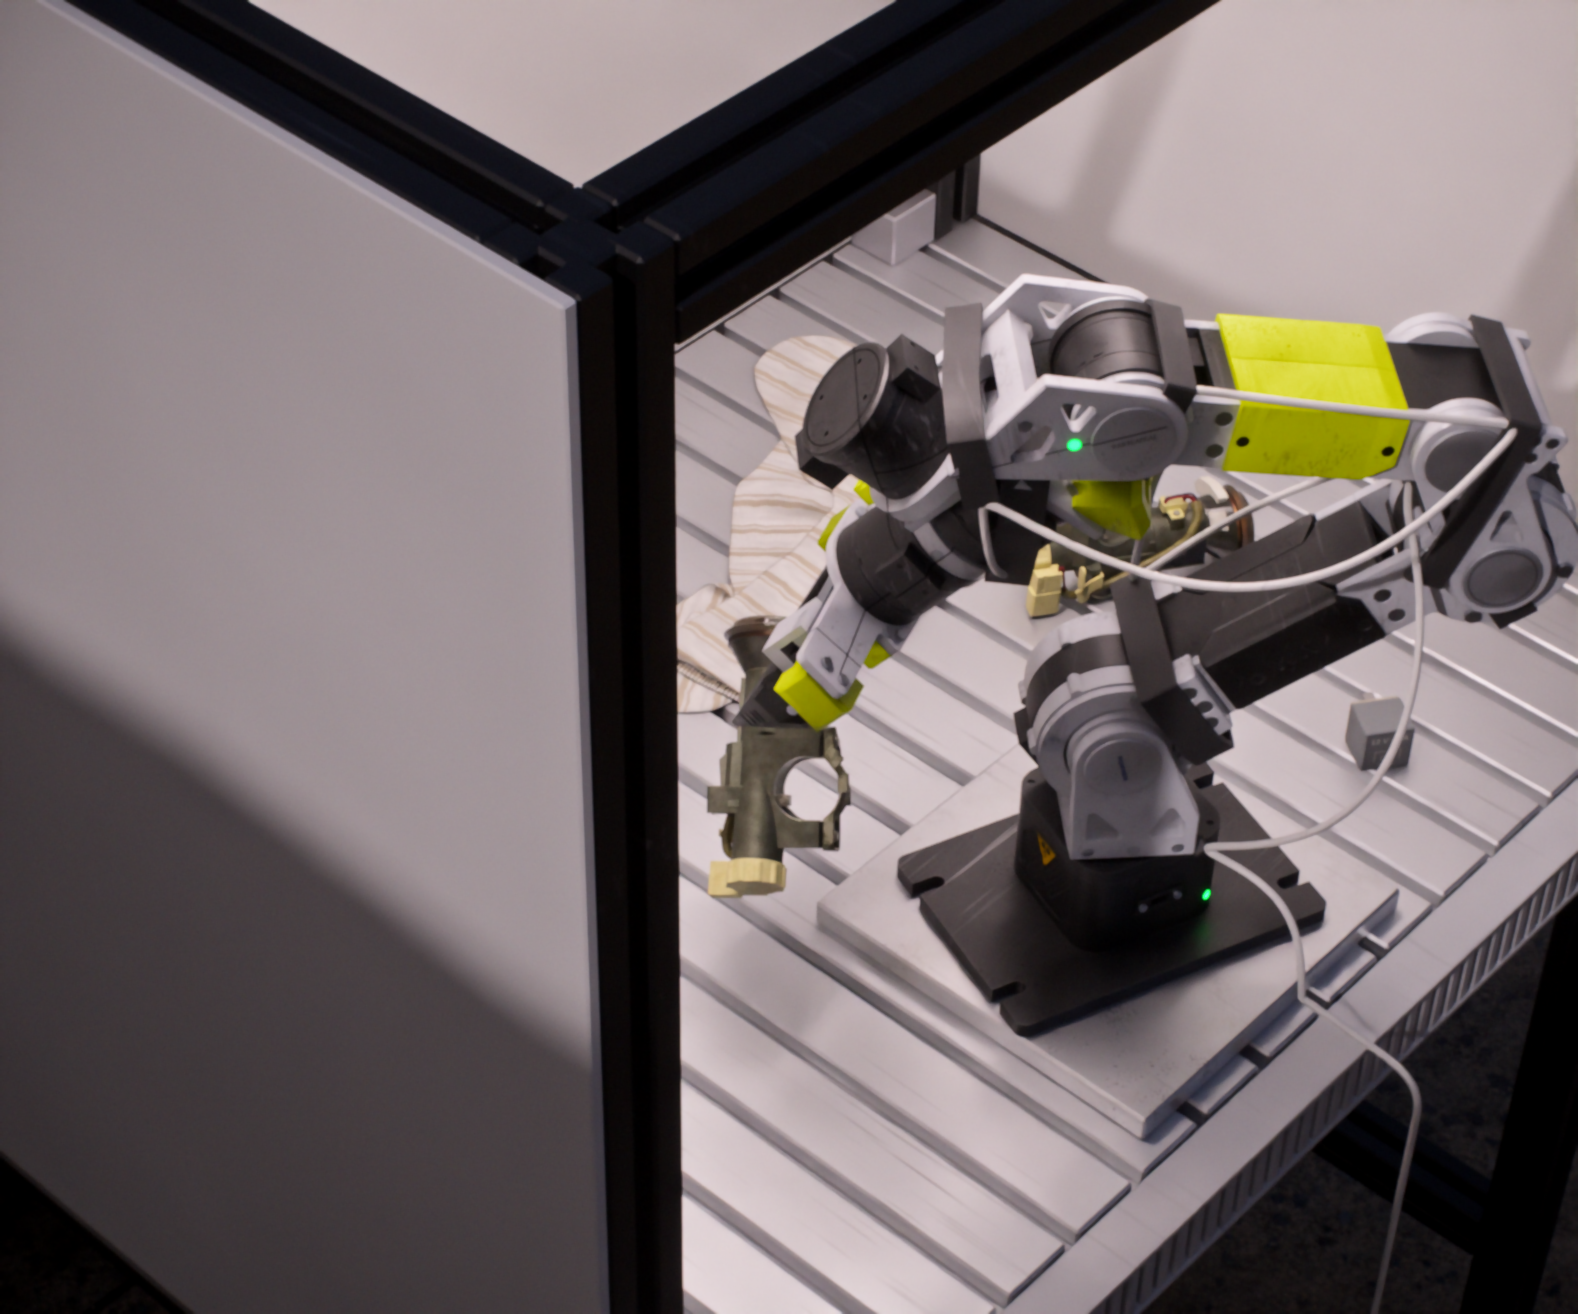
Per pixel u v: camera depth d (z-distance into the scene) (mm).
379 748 1166
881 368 1501
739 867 1632
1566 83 1837
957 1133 1654
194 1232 1512
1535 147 1873
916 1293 1584
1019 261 2172
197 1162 1468
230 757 1247
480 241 985
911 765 1837
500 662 1082
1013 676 1891
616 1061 1192
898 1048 1692
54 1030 1503
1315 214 2008
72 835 1381
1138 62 2043
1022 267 2167
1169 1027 1687
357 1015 1286
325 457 1092
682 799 1814
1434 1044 2712
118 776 1322
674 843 1151
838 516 1628
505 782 1119
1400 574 1581
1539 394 1540
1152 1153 1648
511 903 1159
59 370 1185
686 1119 1655
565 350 972
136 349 1140
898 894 1747
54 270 1150
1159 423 1489
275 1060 1358
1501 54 1857
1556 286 1913
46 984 1482
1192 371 1494
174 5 1076
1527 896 1783
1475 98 1884
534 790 1109
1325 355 1533
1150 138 2068
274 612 1168
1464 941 1759
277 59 1052
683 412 2052
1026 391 1481
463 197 998
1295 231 2026
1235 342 1530
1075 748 1631
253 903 1297
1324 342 1540
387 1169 1338
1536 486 1564
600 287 970
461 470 1040
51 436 1214
